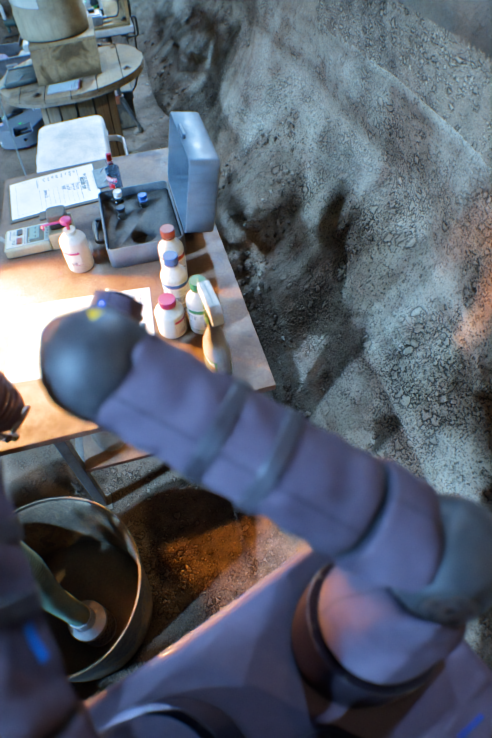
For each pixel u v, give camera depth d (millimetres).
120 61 2267
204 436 380
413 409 1403
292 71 2066
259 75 2280
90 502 1388
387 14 1303
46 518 1453
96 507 1395
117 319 393
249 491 388
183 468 399
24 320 1190
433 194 1358
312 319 1879
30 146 3148
